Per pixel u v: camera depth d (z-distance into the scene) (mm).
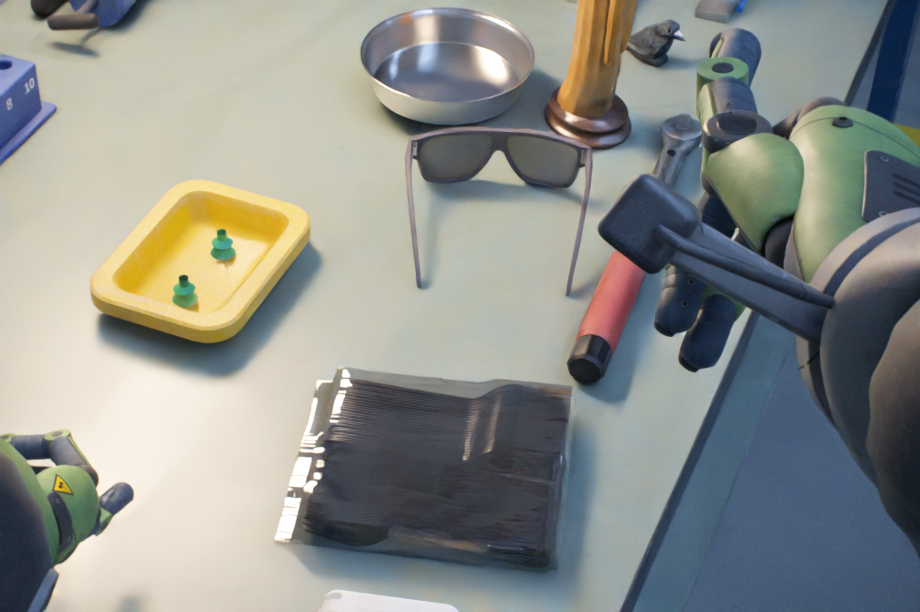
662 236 392
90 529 1038
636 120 1536
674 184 1468
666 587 1964
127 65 1575
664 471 1220
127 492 1117
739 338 1327
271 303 1339
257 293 1304
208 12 1645
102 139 1490
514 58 1567
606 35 1441
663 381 1288
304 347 1303
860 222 474
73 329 1310
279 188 1447
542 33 1636
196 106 1531
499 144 1440
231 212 1390
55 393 1258
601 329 1284
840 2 1695
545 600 1131
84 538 1036
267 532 1166
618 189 1460
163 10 1646
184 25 1627
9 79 1462
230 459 1215
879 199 482
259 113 1526
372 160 1480
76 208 1418
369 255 1386
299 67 1581
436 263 1381
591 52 1458
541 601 1130
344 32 1627
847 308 408
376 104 1541
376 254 1387
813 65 1610
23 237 1389
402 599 1025
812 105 540
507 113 1538
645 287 1367
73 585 1128
